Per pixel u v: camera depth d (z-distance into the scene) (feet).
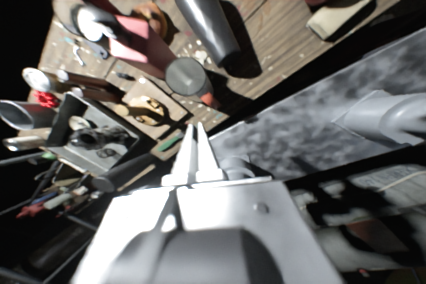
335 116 0.955
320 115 0.966
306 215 2.529
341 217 2.282
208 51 0.805
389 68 0.780
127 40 0.582
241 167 1.032
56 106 1.327
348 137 1.018
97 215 5.372
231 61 0.884
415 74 0.776
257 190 0.205
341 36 0.785
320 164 1.173
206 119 1.178
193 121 1.207
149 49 0.645
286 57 0.873
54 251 3.988
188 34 0.886
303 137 1.069
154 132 1.265
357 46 2.089
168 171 5.082
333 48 2.609
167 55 0.809
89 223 4.713
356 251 3.095
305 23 0.779
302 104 0.946
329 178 2.778
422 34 0.692
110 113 1.239
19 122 1.324
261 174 1.328
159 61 0.755
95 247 0.207
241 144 1.185
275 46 0.852
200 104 1.117
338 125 0.969
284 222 0.166
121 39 0.563
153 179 4.899
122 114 0.865
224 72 0.969
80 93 0.908
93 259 0.195
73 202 4.159
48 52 1.079
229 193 0.213
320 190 2.637
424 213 1.811
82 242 4.574
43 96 1.272
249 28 0.826
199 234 0.168
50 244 4.133
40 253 3.866
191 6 0.655
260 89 0.992
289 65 0.892
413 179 1.964
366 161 2.860
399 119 0.684
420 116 0.610
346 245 3.247
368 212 2.129
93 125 1.383
